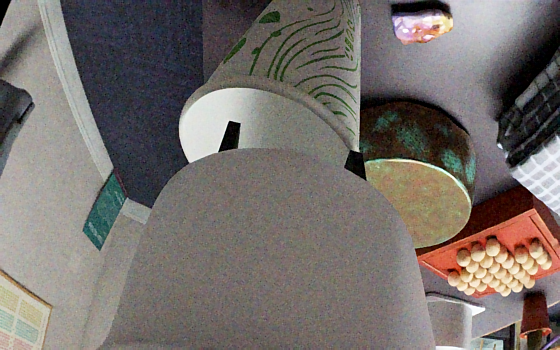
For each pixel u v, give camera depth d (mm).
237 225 57
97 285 2367
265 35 121
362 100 242
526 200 259
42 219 1462
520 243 296
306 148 179
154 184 2440
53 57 1241
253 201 61
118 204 2544
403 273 66
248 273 50
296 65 111
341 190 70
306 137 182
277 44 116
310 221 61
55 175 1559
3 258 1041
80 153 1834
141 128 1887
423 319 63
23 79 1024
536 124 167
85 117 1774
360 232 65
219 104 153
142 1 1149
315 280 53
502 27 168
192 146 138
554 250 299
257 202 61
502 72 193
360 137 234
